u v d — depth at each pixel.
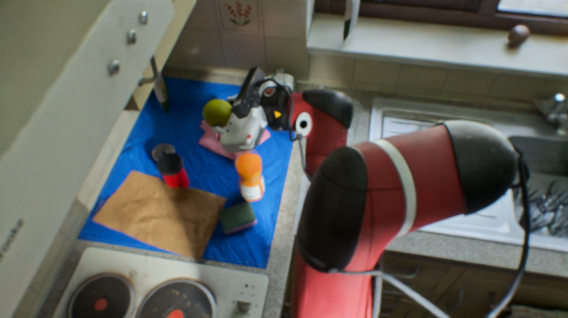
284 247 1.148
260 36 1.380
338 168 0.394
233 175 1.283
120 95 0.470
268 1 1.269
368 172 0.388
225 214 1.170
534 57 1.330
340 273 0.407
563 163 1.427
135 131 1.387
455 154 0.415
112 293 1.065
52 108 0.363
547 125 1.387
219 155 1.328
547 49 1.351
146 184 1.264
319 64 1.435
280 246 1.150
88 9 0.420
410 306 1.520
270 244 1.153
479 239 1.155
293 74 1.492
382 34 1.400
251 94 0.880
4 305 0.338
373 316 0.437
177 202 1.221
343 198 0.387
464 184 0.412
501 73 1.325
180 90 1.494
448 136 0.433
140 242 1.159
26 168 0.342
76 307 1.045
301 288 0.459
